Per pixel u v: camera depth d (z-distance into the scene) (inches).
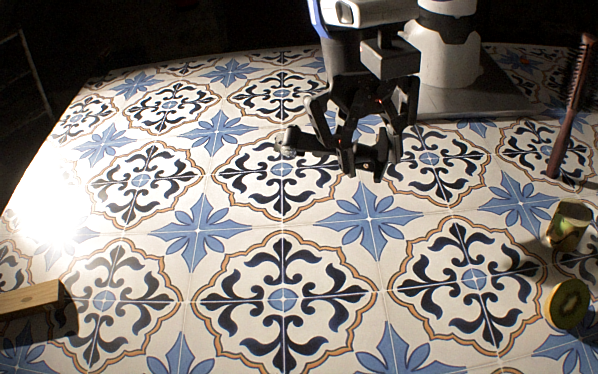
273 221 20.78
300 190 22.34
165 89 32.25
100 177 24.31
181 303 17.32
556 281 16.44
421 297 16.84
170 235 20.40
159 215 21.52
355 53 15.71
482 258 18.03
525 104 26.75
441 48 27.13
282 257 19.04
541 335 14.54
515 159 23.14
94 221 21.39
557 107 27.39
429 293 16.95
